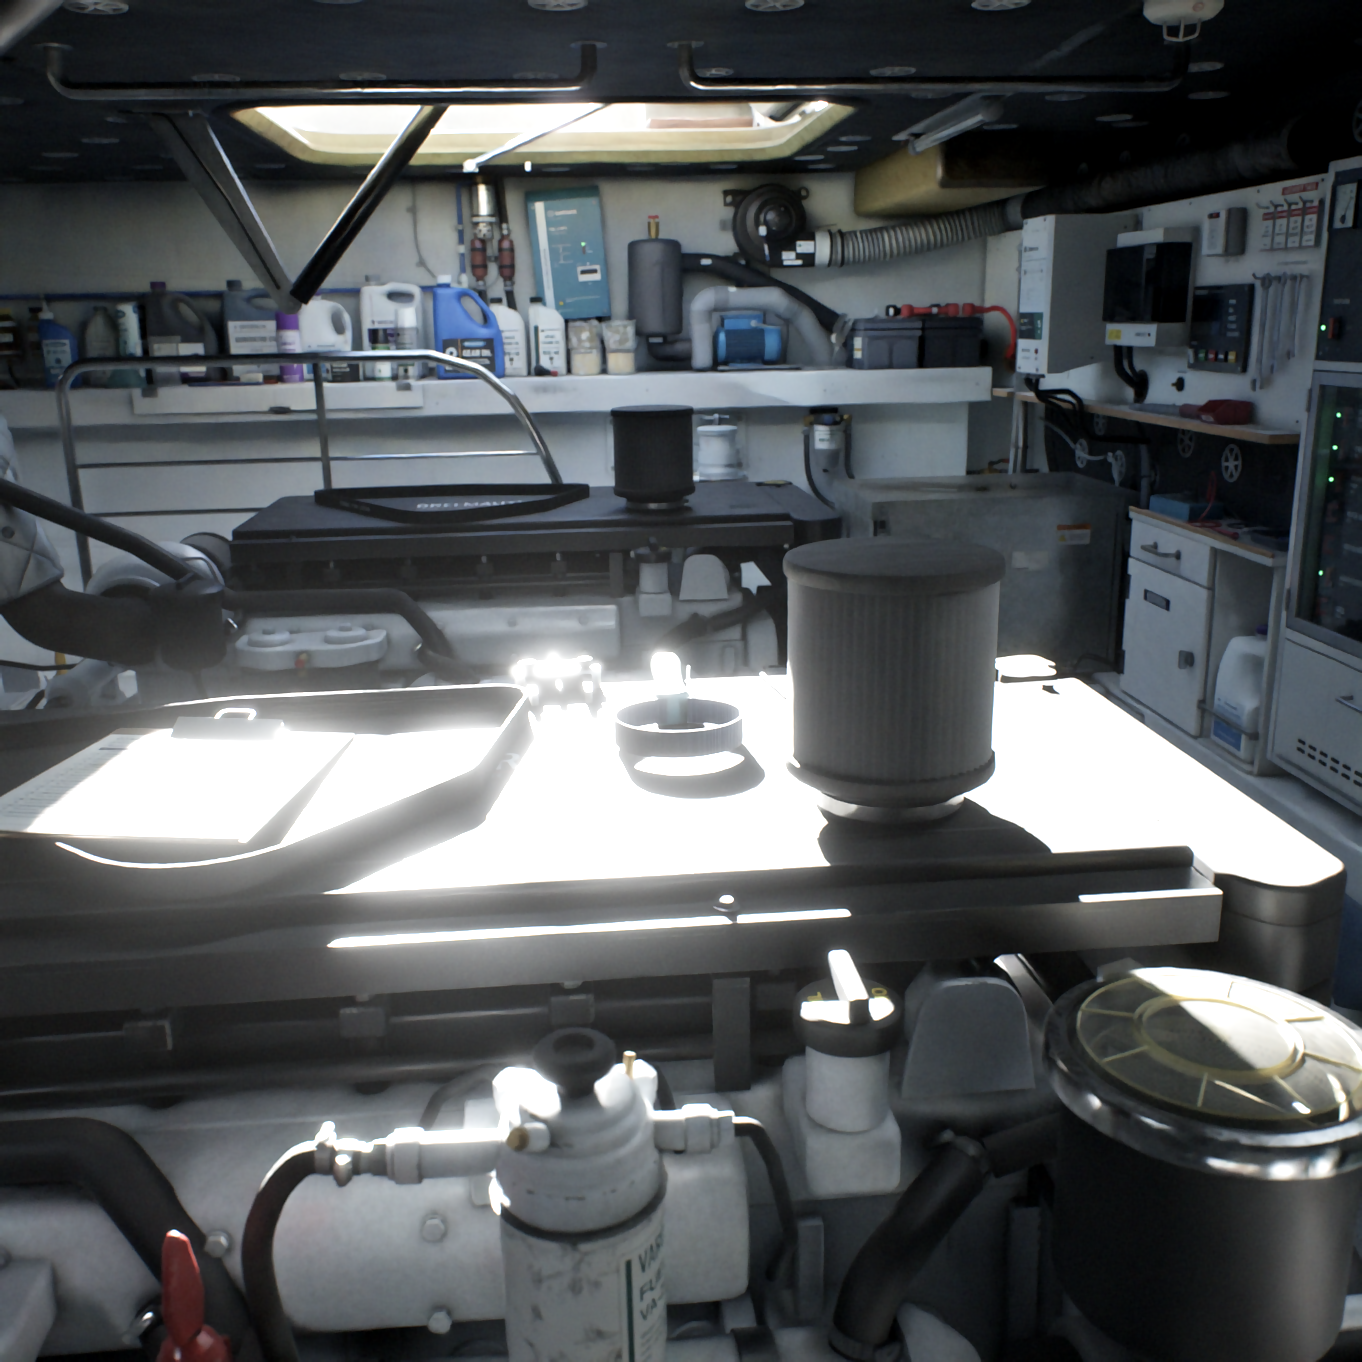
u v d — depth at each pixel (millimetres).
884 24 1924
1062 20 1935
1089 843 979
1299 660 2365
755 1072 961
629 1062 763
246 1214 836
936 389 3861
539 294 3928
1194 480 3058
